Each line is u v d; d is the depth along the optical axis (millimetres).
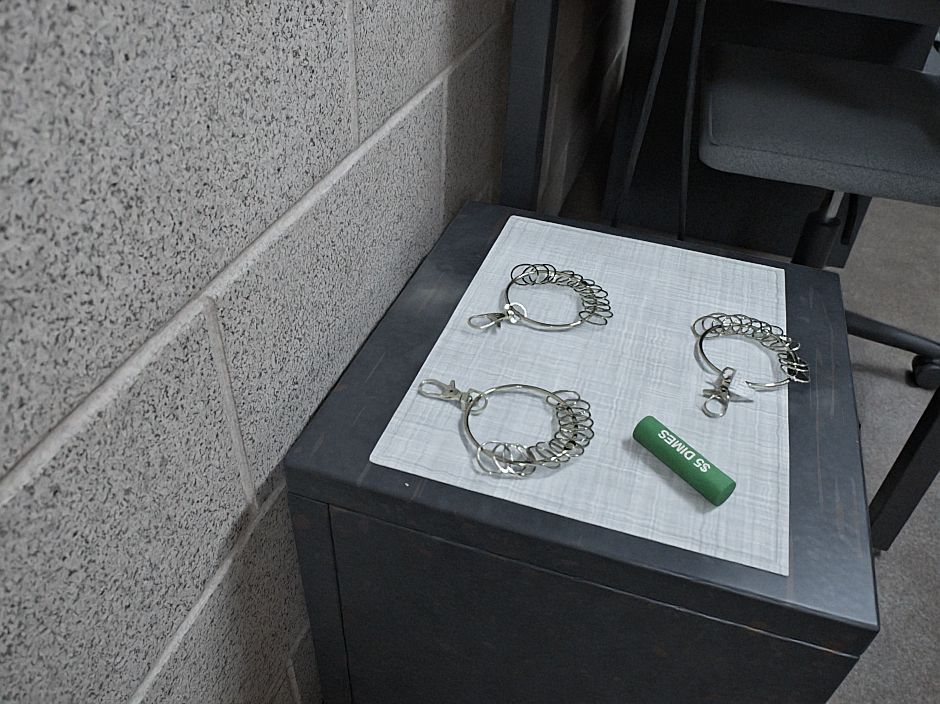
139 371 377
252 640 591
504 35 898
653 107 1488
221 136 398
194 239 397
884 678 852
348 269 607
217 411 460
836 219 1158
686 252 685
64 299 315
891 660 870
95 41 297
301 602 679
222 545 506
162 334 393
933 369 1236
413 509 454
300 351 555
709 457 485
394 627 549
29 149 279
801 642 419
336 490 468
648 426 479
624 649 474
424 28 642
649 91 672
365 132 576
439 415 505
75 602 367
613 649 478
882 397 1244
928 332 1397
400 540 479
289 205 489
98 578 381
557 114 1378
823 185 898
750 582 413
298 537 515
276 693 669
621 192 740
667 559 423
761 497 460
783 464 483
